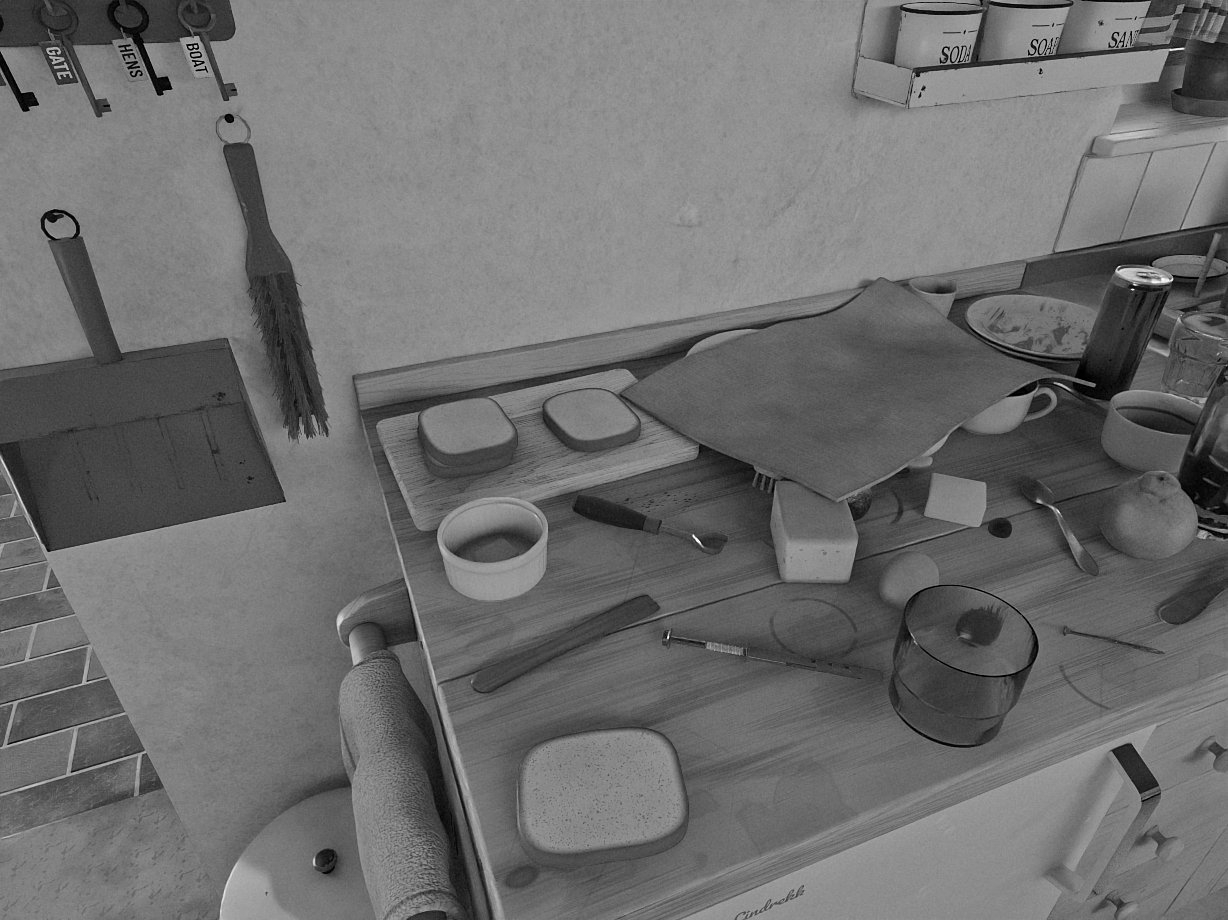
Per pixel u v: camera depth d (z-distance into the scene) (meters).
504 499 0.729
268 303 0.837
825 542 0.680
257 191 0.777
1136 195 1.240
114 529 0.879
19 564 2.042
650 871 0.500
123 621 0.990
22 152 0.716
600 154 0.905
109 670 1.018
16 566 2.038
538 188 0.899
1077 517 0.785
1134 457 0.821
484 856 0.509
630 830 0.507
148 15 0.672
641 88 0.884
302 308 0.805
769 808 0.534
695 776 0.553
